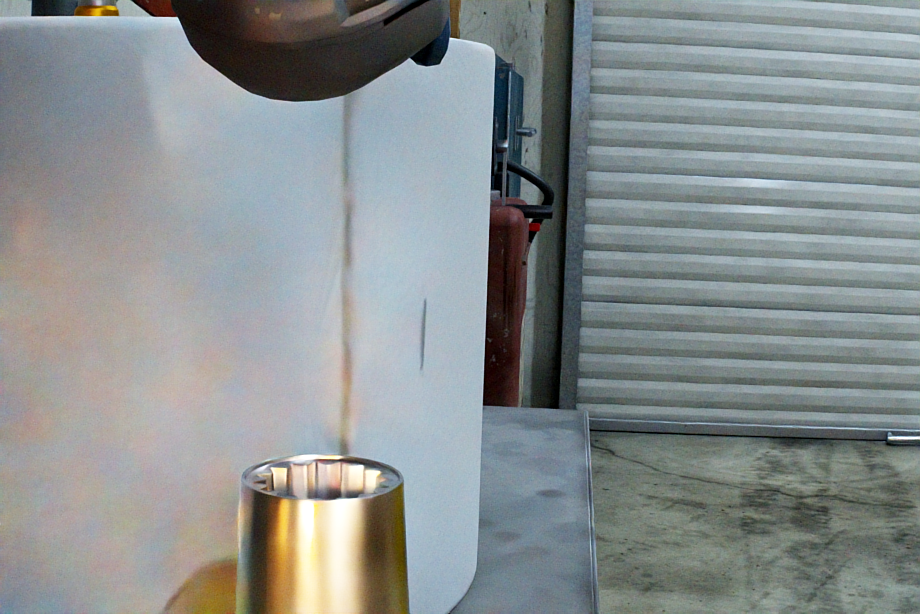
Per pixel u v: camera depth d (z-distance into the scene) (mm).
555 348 4051
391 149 198
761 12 3792
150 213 178
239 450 189
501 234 2388
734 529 3054
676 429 3960
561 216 3987
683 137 3860
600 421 3975
